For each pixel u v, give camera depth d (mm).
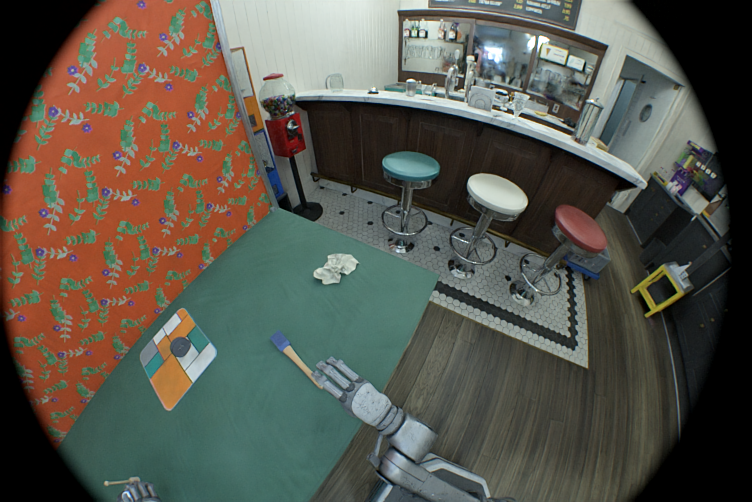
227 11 731
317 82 1668
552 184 1088
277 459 349
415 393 1025
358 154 1805
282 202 1658
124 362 453
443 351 1171
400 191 1860
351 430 402
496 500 257
